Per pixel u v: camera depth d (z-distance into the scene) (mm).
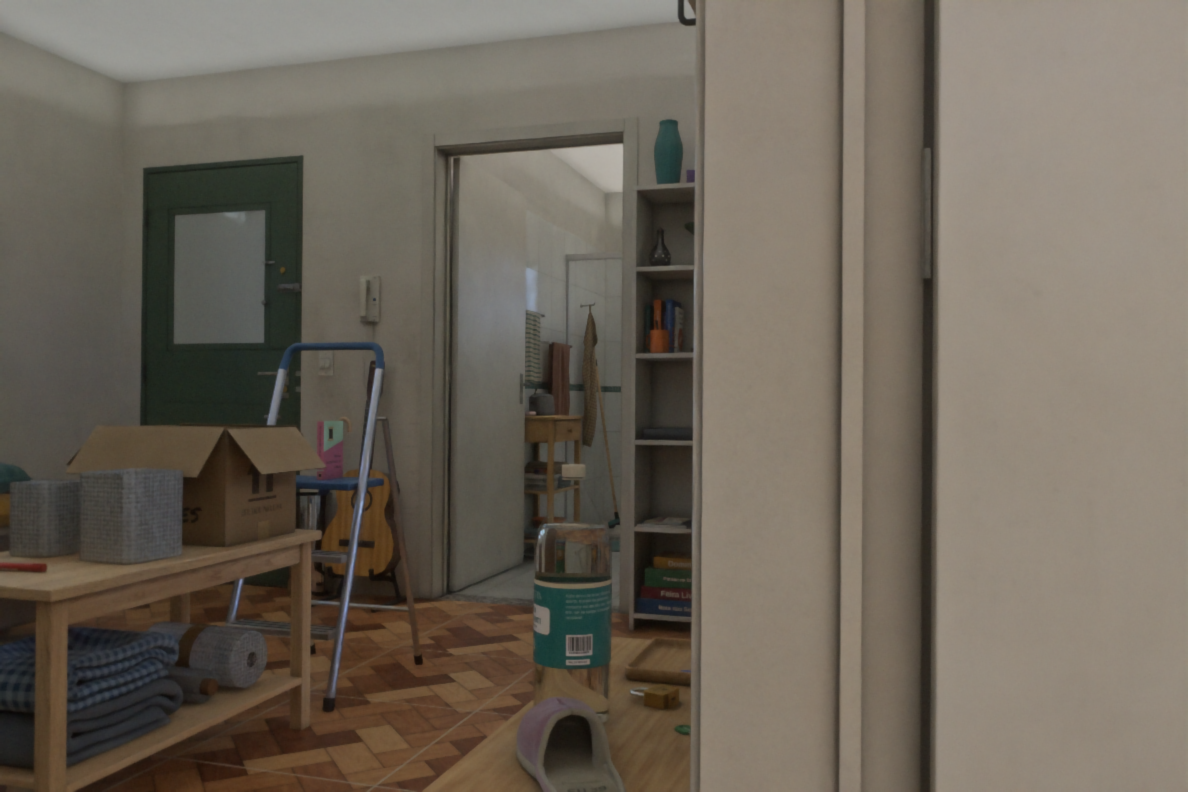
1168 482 592
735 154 707
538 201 6080
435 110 4474
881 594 674
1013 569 613
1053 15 610
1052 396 608
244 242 4785
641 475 3977
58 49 4526
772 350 698
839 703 671
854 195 671
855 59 671
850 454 670
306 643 2683
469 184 4717
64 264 4652
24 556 2226
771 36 701
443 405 4549
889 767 671
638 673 1435
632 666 1476
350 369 4593
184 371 4875
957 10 624
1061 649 605
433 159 4461
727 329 708
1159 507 593
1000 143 617
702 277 722
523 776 1067
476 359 4809
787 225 696
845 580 670
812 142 691
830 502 685
